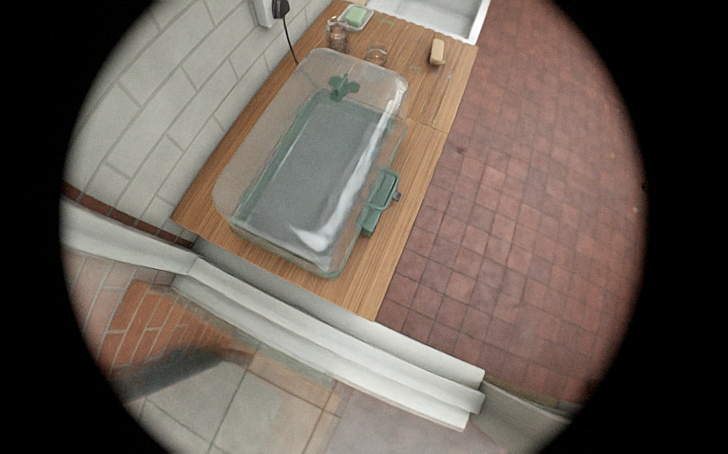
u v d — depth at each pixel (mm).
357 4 831
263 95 692
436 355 651
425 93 713
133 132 409
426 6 1168
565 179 1681
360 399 1255
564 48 2138
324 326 627
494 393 562
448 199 1598
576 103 1912
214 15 451
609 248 1541
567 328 1383
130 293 546
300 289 689
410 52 762
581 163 1730
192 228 575
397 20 814
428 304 1408
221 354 1075
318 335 620
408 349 654
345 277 556
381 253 574
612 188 1684
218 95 570
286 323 625
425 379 597
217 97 570
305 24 759
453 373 638
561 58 2080
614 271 1494
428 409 610
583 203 1632
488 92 1878
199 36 446
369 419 1226
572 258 1512
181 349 845
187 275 649
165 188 537
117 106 358
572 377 1295
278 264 559
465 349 1342
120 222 450
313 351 644
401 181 628
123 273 507
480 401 583
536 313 1407
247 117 669
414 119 685
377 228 591
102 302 468
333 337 620
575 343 1356
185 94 482
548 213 1597
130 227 466
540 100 1889
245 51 583
